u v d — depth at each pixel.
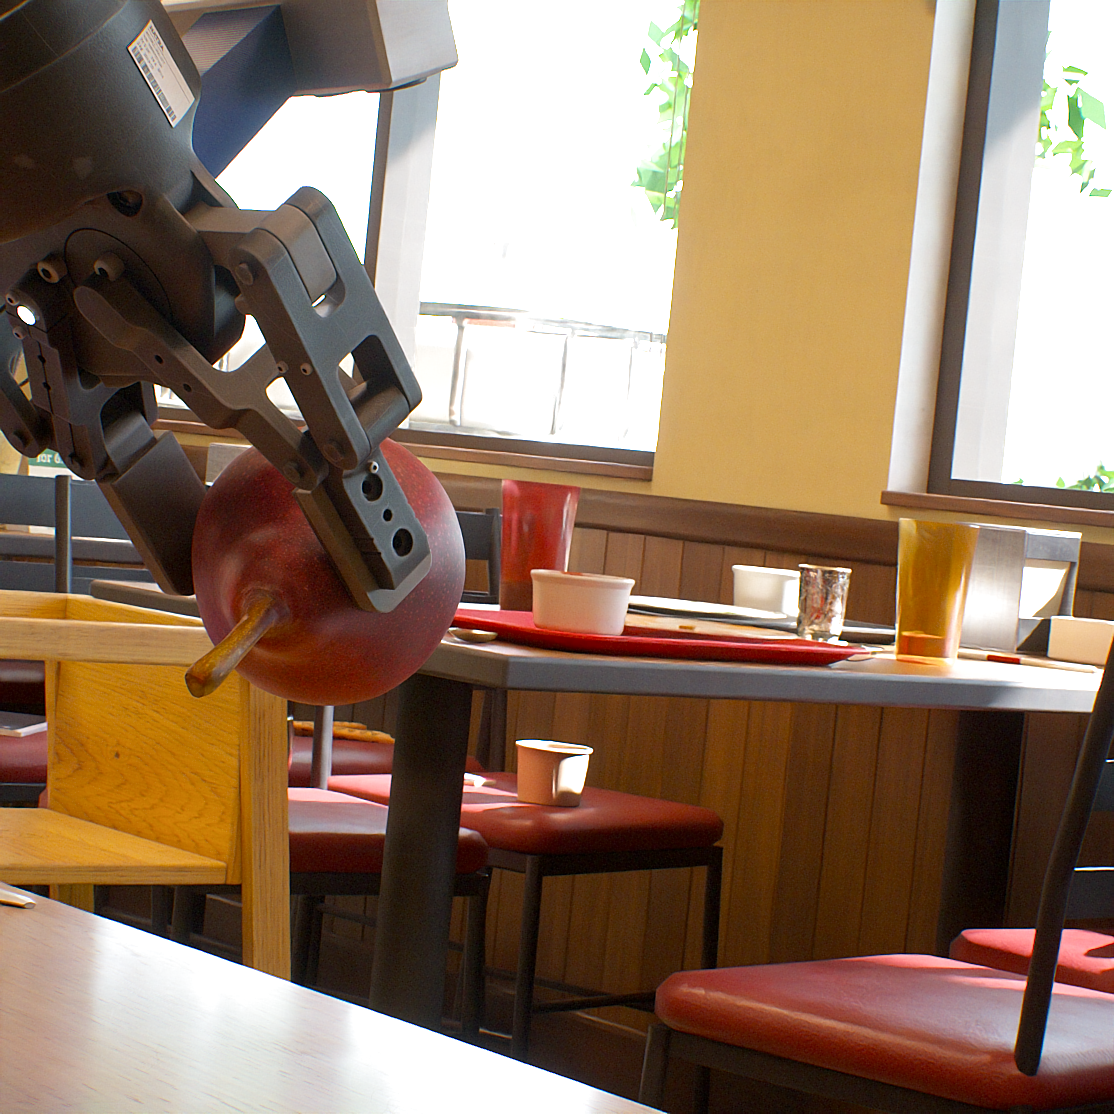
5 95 0.687
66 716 3.237
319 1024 0.981
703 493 4.663
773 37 4.601
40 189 0.697
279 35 0.760
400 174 5.504
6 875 2.843
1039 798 4.097
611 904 4.765
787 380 4.533
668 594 4.704
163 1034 0.941
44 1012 0.957
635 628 3.183
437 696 3.284
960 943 3.316
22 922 1.121
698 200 4.711
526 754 4.102
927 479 4.401
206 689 0.723
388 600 0.757
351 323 0.709
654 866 4.180
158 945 1.100
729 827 4.566
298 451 0.728
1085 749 2.578
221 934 5.604
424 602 0.776
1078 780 2.580
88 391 0.771
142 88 0.703
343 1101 0.871
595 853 4.081
